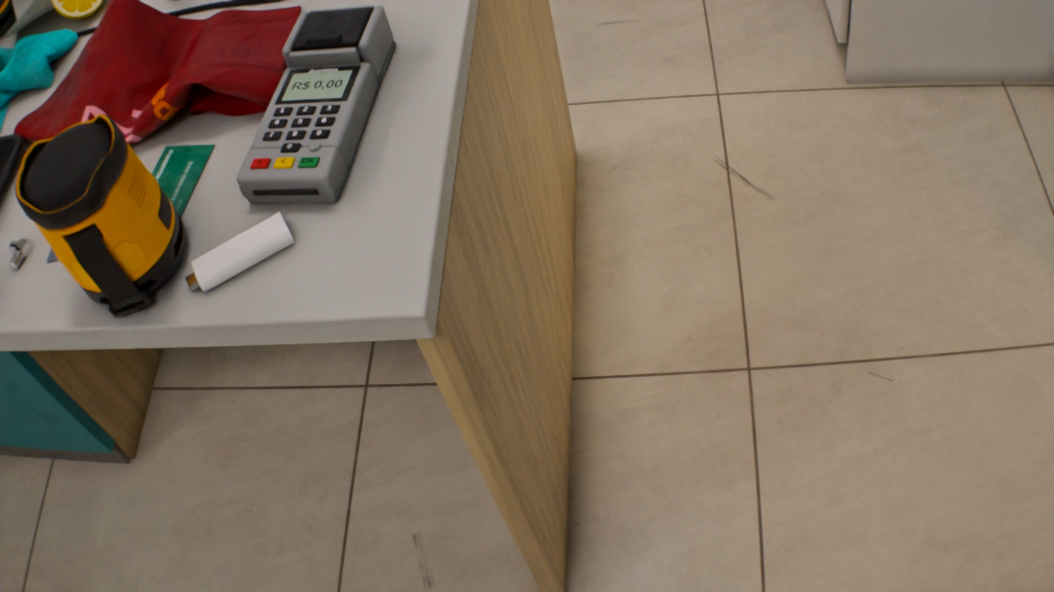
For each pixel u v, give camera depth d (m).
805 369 1.373
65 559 1.358
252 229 0.677
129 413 1.457
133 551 1.355
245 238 0.673
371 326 0.635
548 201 1.276
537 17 1.281
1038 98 1.623
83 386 1.328
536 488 1.033
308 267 0.663
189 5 0.912
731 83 1.760
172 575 1.321
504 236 0.931
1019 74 1.643
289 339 0.655
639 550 1.249
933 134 1.608
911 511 1.205
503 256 0.919
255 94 0.758
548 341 1.196
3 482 1.468
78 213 0.583
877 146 1.611
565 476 1.287
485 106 0.871
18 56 0.865
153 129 0.769
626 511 1.287
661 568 1.227
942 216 1.496
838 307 1.427
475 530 1.305
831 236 1.510
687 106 1.740
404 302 0.631
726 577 1.203
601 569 1.241
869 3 1.554
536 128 1.202
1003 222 1.466
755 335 1.423
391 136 0.730
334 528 1.338
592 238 1.587
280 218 0.679
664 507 1.281
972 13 1.540
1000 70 1.642
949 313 1.383
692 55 1.824
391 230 0.671
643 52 1.851
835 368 1.364
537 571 1.099
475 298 0.781
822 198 1.560
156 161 0.766
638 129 1.723
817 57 1.772
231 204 0.716
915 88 1.684
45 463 1.481
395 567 1.287
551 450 1.167
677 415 1.365
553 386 1.218
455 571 1.271
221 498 1.394
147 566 1.336
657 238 1.565
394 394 1.464
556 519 1.176
